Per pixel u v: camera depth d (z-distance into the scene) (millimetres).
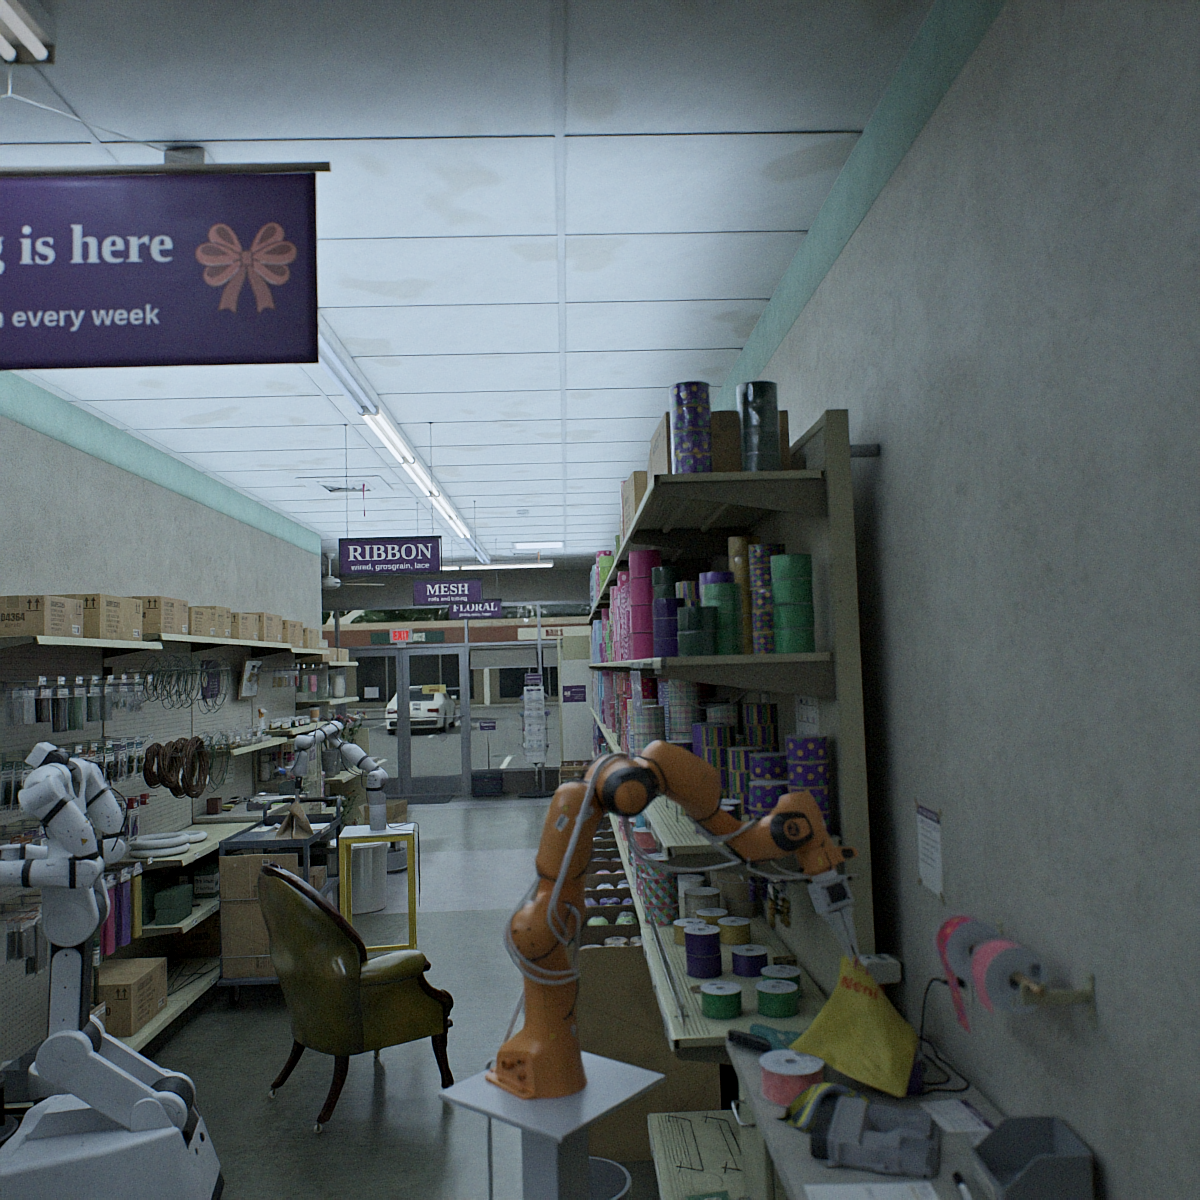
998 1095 1999
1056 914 1736
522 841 10243
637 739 3873
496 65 2337
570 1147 2034
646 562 3748
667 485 2617
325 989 3901
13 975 4257
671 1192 3005
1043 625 1752
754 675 2591
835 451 2610
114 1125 3304
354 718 9404
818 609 2771
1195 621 1329
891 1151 1757
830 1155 1788
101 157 2690
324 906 3906
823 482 2631
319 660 8868
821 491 2629
